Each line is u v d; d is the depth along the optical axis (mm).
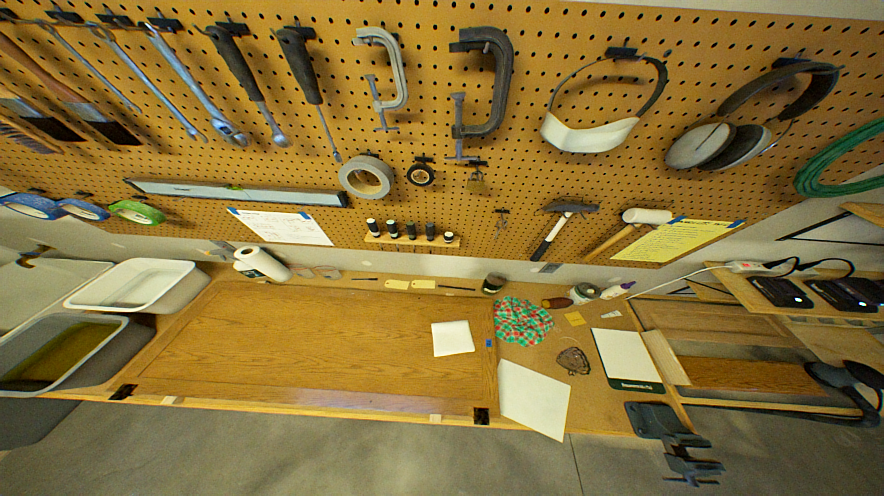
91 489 1141
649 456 1328
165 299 914
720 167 423
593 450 1335
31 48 374
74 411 1355
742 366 958
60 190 704
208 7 318
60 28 349
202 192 638
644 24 307
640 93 379
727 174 509
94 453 1233
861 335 1111
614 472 1272
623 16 302
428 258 1010
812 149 447
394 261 1059
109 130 449
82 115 425
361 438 1327
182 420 1348
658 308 1144
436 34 329
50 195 730
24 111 425
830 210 614
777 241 749
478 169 538
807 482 1279
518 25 316
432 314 977
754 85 330
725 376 927
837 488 1267
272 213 743
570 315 1050
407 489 1190
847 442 1417
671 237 729
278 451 1271
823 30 302
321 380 782
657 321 1098
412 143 487
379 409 727
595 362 911
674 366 847
